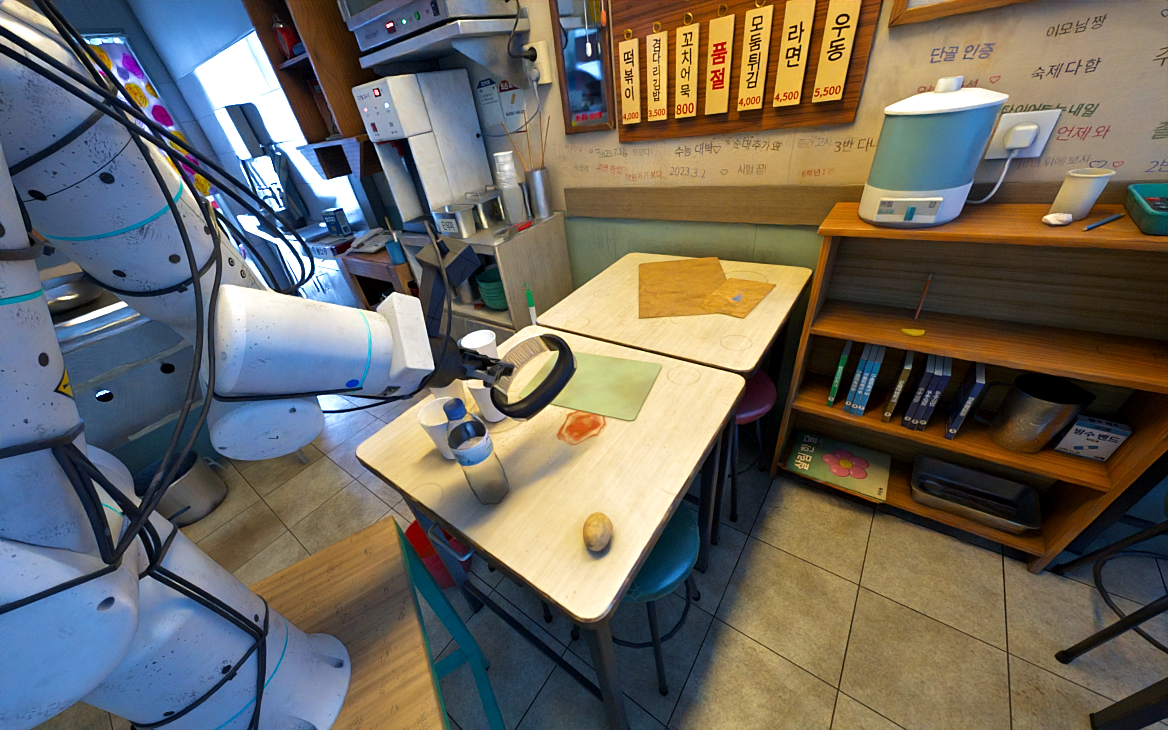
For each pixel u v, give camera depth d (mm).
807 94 991
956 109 733
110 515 305
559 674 1081
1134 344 861
